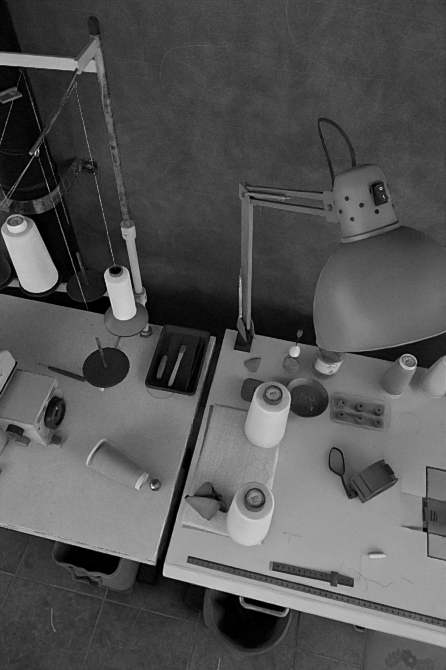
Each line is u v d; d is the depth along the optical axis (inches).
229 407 42.77
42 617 59.57
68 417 41.90
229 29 30.61
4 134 33.41
